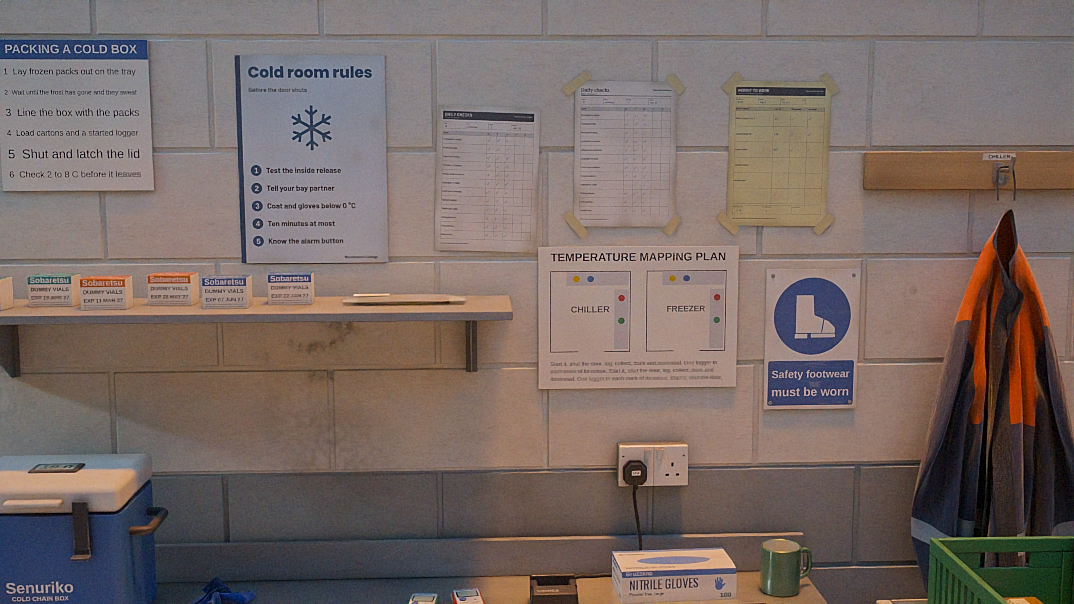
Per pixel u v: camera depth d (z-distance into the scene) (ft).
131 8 7.887
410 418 8.339
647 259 8.258
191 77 7.964
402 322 8.251
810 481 8.545
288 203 8.096
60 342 8.152
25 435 8.221
